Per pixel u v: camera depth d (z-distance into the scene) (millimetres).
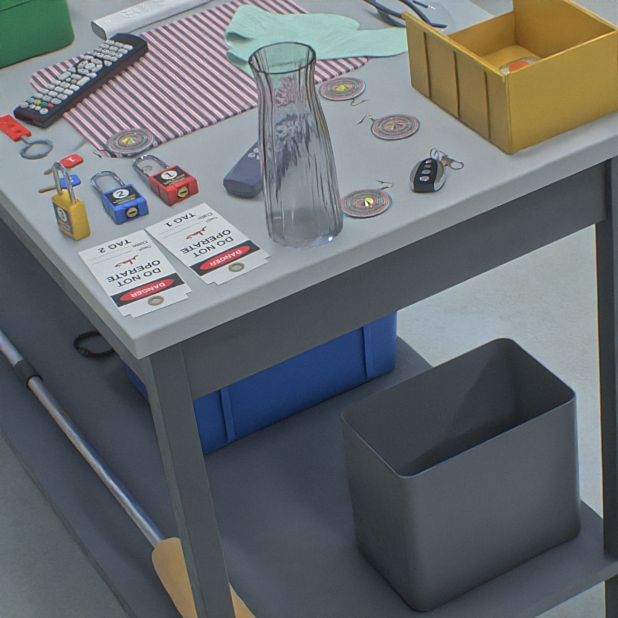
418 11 2166
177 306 1784
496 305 3142
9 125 2116
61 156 2052
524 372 2385
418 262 1933
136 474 2618
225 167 1989
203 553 1966
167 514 2540
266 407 2644
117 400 2766
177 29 2268
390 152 1974
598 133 1955
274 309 1862
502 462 2255
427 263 1940
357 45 2171
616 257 2073
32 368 2795
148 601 2403
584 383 2940
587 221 2034
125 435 2695
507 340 2388
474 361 2388
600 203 2031
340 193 1918
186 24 2277
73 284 1876
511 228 1979
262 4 2298
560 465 2315
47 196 1984
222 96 2113
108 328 1943
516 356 2388
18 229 2144
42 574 2723
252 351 1875
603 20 1954
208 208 1922
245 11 2244
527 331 3071
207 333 1832
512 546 2346
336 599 2364
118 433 2700
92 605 2656
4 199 2009
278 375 2620
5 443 2991
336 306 1904
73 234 1898
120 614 2634
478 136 1979
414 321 3132
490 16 2206
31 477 2673
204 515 1939
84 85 2139
